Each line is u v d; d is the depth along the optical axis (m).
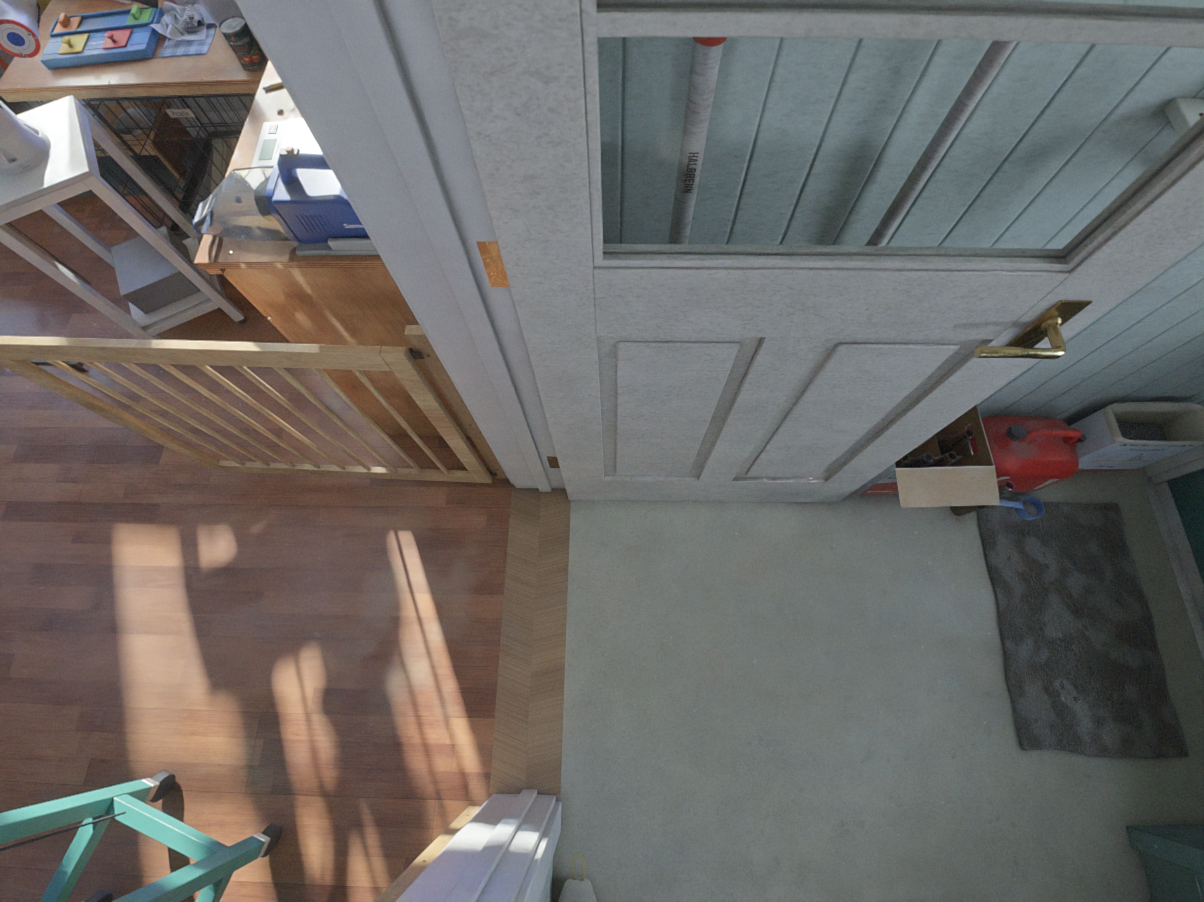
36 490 1.700
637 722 1.445
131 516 1.666
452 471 1.605
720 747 1.421
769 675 1.482
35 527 1.656
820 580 1.572
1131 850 1.319
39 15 1.197
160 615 1.558
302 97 0.508
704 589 1.567
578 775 1.402
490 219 0.652
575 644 1.518
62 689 1.487
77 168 1.310
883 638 1.512
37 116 1.382
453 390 1.134
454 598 1.567
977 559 1.586
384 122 0.520
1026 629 1.508
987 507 1.632
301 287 1.048
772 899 1.299
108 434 1.768
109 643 1.531
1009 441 1.486
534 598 1.560
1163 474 1.629
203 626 1.545
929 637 1.511
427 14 0.440
